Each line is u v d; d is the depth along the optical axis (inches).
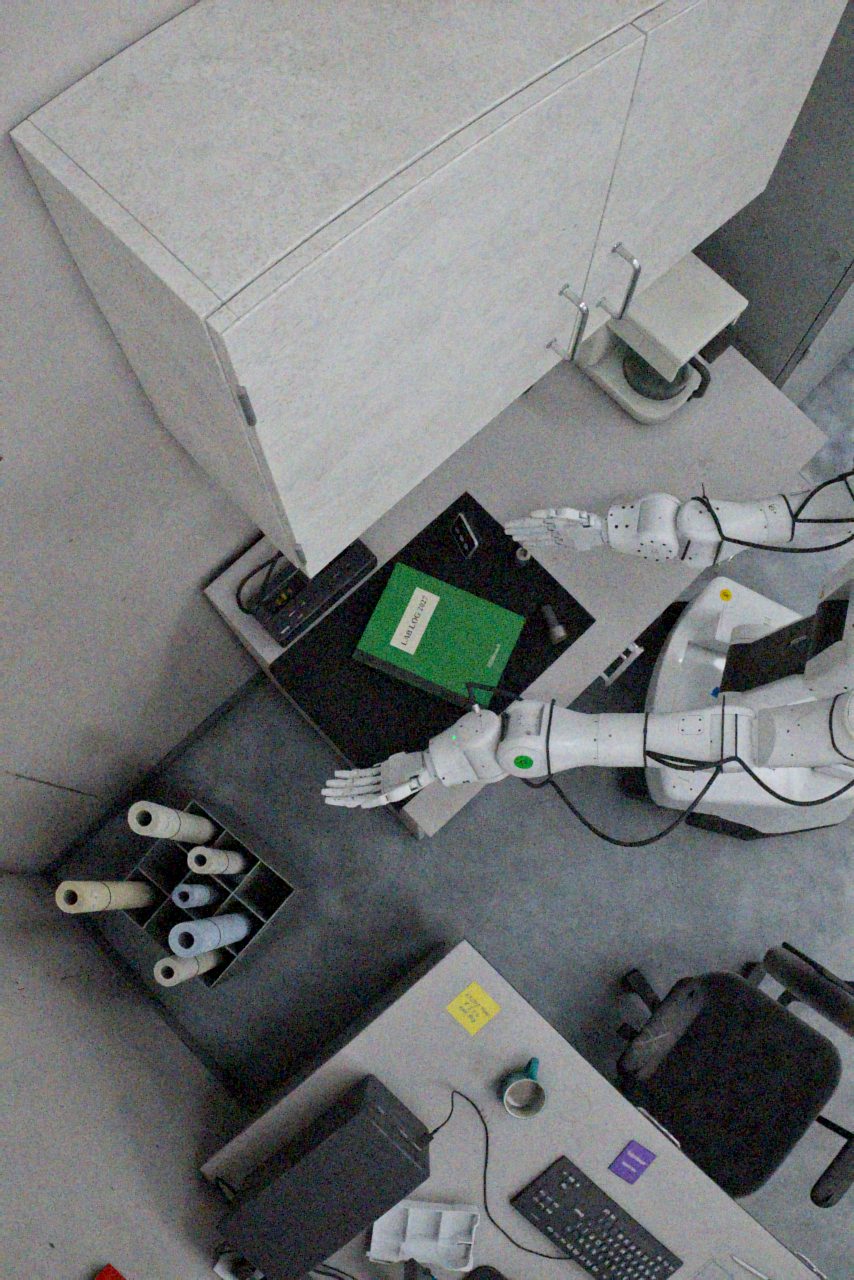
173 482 59.49
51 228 35.18
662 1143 69.97
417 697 71.97
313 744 106.74
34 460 46.51
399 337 36.40
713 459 76.11
